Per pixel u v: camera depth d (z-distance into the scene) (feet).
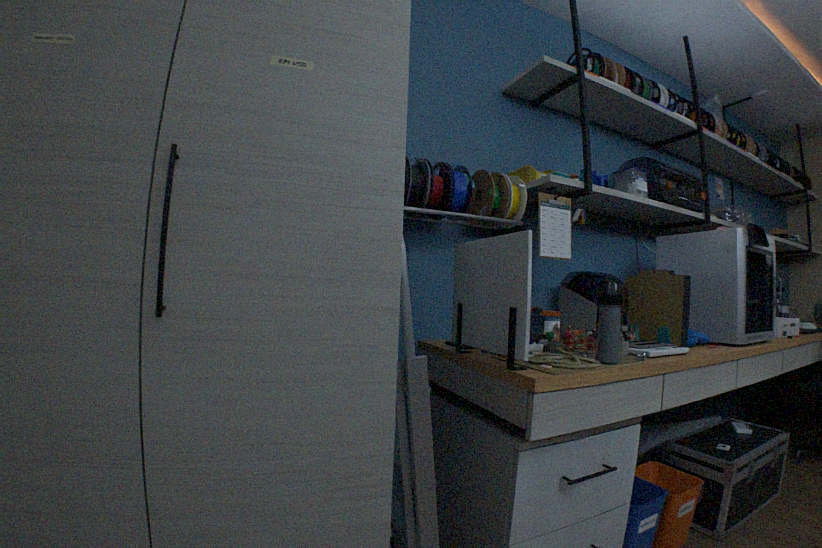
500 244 3.144
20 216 1.806
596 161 5.788
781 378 8.456
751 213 7.859
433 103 4.789
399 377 2.828
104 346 1.964
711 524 3.787
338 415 2.433
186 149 2.166
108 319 1.980
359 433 2.476
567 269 5.455
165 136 2.122
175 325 2.116
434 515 2.819
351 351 2.481
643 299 4.356
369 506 2.476
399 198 2.635
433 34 4.840
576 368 2.839
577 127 5.676
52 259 1.873
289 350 2.345
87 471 1.875
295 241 2.384
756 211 7.985
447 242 4.775
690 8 4.846
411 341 2.804
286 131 2.383
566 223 4.455
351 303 2.494
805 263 8.301
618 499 3.238
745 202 7.753
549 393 2.658
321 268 2.435
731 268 4.025
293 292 2.369
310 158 2.433
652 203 4.874
